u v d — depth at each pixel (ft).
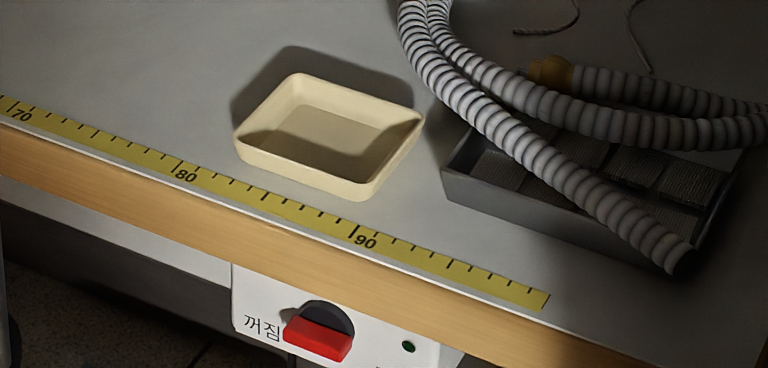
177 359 5.672
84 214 5.680
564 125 2.560
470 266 2.426
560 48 2.905
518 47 2.900
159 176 2.558
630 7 3.008
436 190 2.567
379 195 2.549
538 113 2.572
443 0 2.906
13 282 5.937
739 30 2.983
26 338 5.714
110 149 2.604
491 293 2.382
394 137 2.649
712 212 2.447
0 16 2.891
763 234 2.523
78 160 2.602
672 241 2.313
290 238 2.475
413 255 2.439
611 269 2.440
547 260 2.448
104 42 2.844
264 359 5.663
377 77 2.804
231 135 2.652
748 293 2.413
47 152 2.627
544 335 2.343
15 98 2.701
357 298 2.484
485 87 2.626
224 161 2.597
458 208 2.534
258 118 2.624
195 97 2.729
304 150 2.609
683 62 2.890
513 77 2.603
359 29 2.919
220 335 5.699
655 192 2.577
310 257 2.480
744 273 2.448
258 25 2.912
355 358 2.633
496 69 2.623
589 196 2.392
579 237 2.457
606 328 2.338
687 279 2.431
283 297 2.631
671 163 2.639
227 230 2.533
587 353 2.324
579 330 2.331
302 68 2.813
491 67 2.629
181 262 5.585
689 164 2.620
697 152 2.638
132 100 2.713
